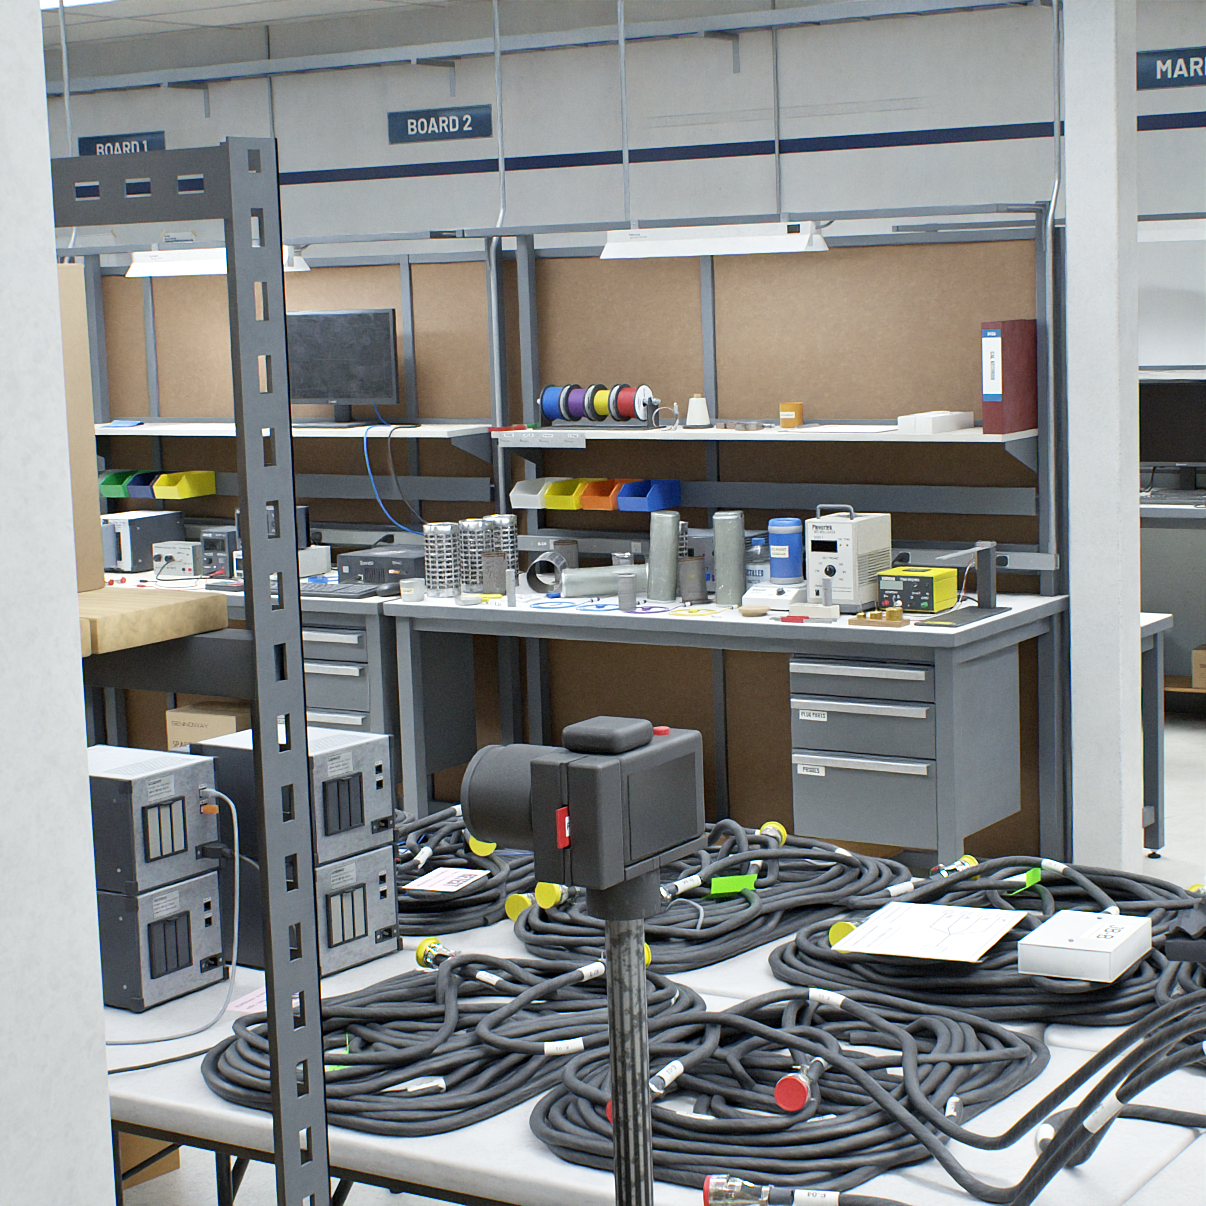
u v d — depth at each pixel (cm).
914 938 368.6
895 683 637.1
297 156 1202.8
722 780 754.0
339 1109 322.6
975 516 698.6
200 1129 332.9
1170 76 964.1
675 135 1087.4
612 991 159.1
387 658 730.0
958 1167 292.4
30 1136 92.2
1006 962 363.1
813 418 722.5
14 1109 91.5
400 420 801.9
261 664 131.0
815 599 665.0
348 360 792.8
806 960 384.3
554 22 1113.7
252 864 381.8
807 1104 306.1
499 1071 332.7
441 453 797.1
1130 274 667.4
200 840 385.2
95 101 1269.4
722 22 1037.0
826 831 653.7
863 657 643.2
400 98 1165.1
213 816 387.5
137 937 375.0
